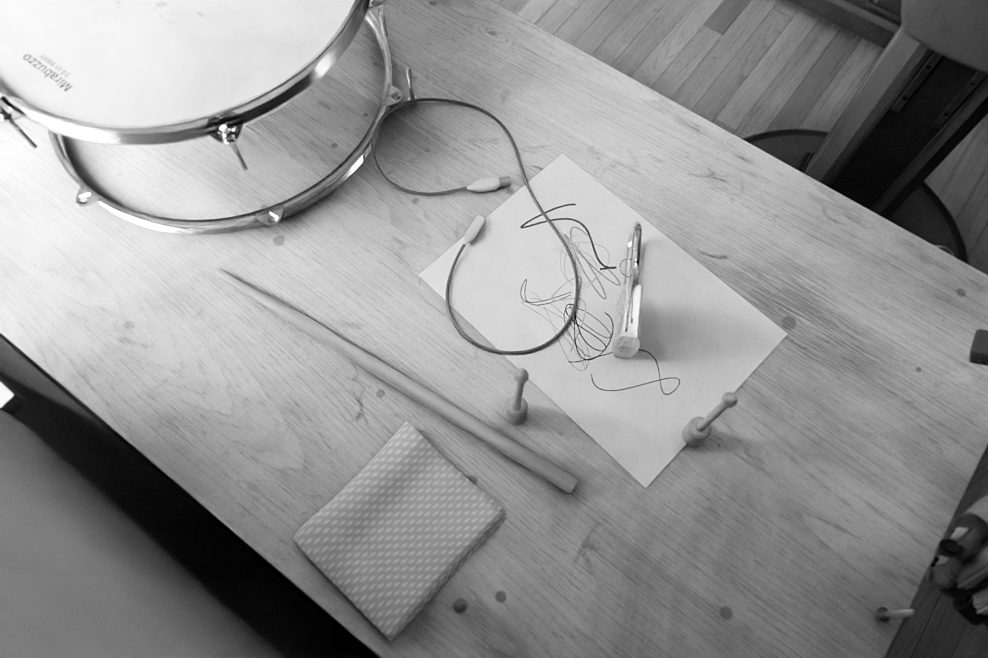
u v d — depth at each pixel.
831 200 0.747
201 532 1.007
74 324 0.688
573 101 0.797
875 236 0.730
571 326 0.688
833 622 0.586
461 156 0.767
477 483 0.630
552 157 0.767
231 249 0.721
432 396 0.647
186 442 0.643
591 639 0.581
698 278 0.709
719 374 0.669
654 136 0.778
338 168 0.736
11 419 0.767
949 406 0.659
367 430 0.648
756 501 0.625
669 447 0.642
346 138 0.776
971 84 0.951
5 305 0.695
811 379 0.669
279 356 0.676
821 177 1.223
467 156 0.767
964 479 0.633
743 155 0.769
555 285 0.705
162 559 0.695
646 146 0.773
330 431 0.648
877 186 1.176
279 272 0.711
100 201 0.719
